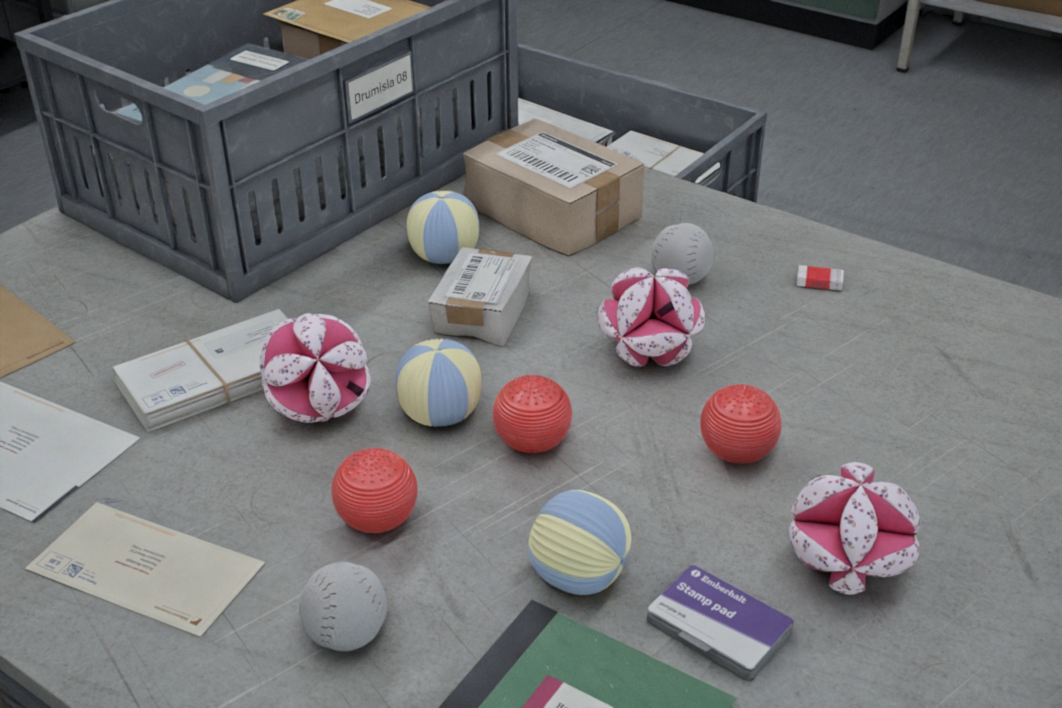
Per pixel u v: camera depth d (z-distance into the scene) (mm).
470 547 1340
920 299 1710
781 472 1431
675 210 1907
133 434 1494
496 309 1605
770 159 3710
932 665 1208
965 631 1241
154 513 1385
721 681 1195
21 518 1381
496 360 1606
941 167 3662
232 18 2021
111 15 1846
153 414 1487
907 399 1536
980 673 1200
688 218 1888
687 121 2507
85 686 1196
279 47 2120
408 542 1346
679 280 1557
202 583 1299
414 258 1804
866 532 1208
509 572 1310
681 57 4309
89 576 1308
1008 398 1536
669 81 4153
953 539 1343
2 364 1605
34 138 3858
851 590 1245
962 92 4067
